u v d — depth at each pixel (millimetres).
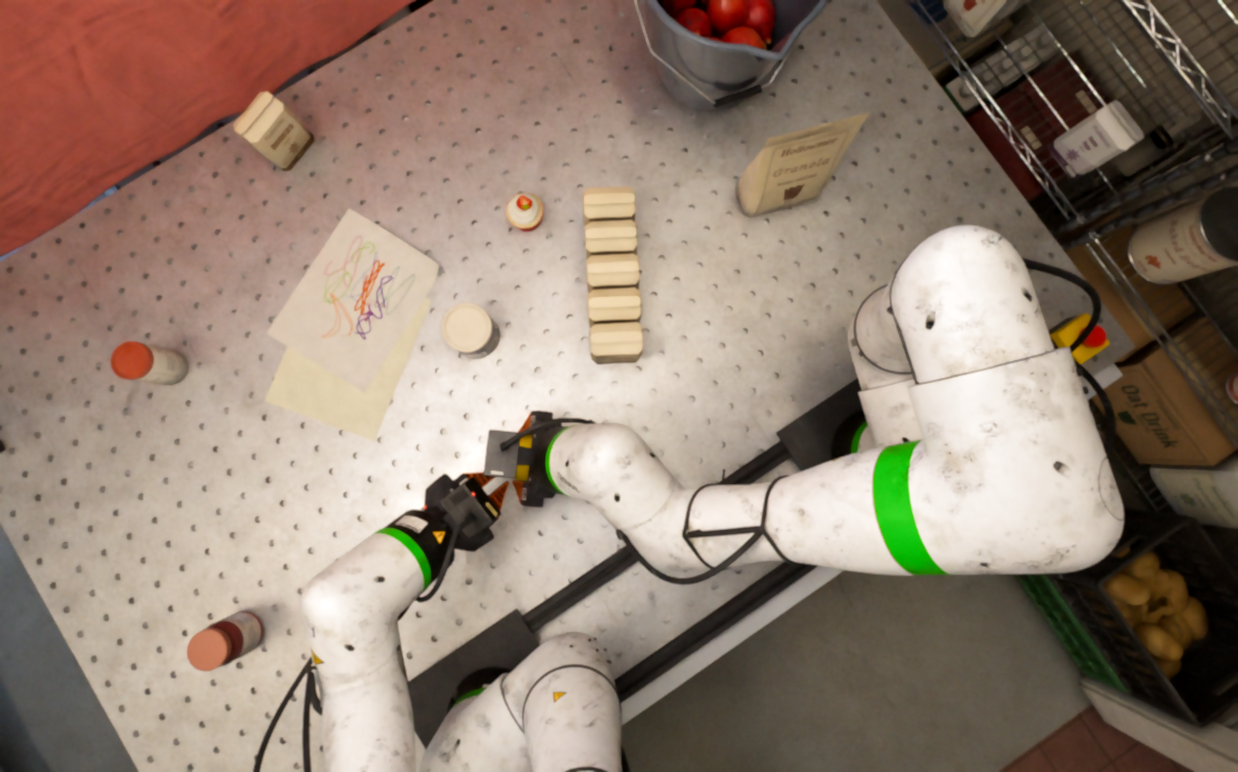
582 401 1150
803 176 1073
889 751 1816
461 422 1145
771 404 1152
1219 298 1723
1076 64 1610
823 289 1175
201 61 1056
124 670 1098
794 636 1848
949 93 1670
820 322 1168
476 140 1200
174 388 1148
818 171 1071
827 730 1821
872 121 1209
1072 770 1814
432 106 1207
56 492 1128
